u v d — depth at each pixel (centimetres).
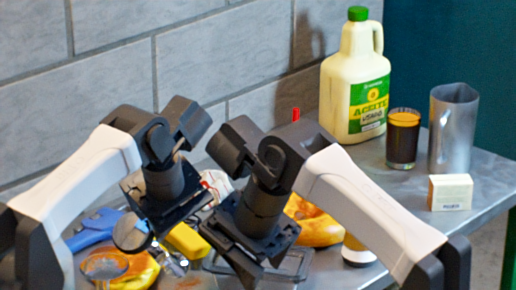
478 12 406.7
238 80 247.4
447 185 226.0
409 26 430.0
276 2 248.6
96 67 216.7
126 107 159.6
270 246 151.1
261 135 145.2
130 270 196.8
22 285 145.8
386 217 133.2
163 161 159.9
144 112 158.2
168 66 230.5
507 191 236.2
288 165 137.8
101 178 153.3
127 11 217.8
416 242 131.4
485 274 371.1
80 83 215.0
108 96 221.2
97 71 217.2
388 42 439.5
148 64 226.4
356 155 249.9
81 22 210.4
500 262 377.6
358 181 135.9
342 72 247.4
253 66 249.6
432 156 240.6
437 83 429.5
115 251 205.3
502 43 403.9
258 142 144.0
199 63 236.8
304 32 258.7
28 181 213.4
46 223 146.4
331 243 213.6
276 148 137.2
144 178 167.7
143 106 229.0
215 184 229.7
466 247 133.4
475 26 409.5
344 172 136.3
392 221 133.0
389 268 133.6
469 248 133.7
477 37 410.4
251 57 248.2
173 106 164.9
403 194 234.5
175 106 164.7
